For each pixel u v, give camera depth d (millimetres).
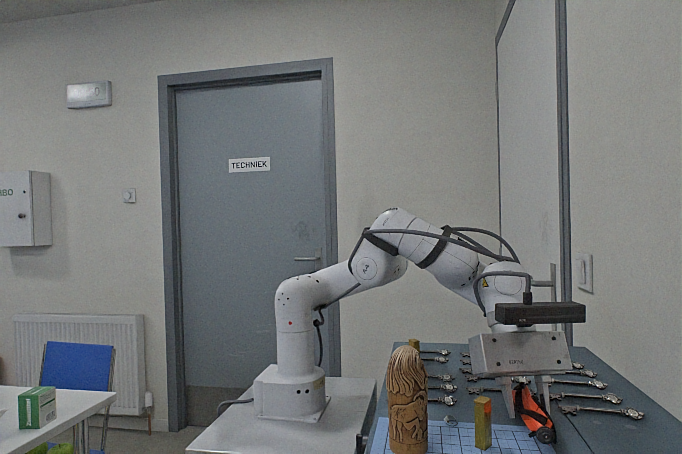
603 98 901
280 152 2512
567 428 632
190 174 2628
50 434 1067
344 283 975
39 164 2760
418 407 557
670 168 662
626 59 795
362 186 2353
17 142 2790
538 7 1352
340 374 2390
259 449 761
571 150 1104
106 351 1609
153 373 2626
